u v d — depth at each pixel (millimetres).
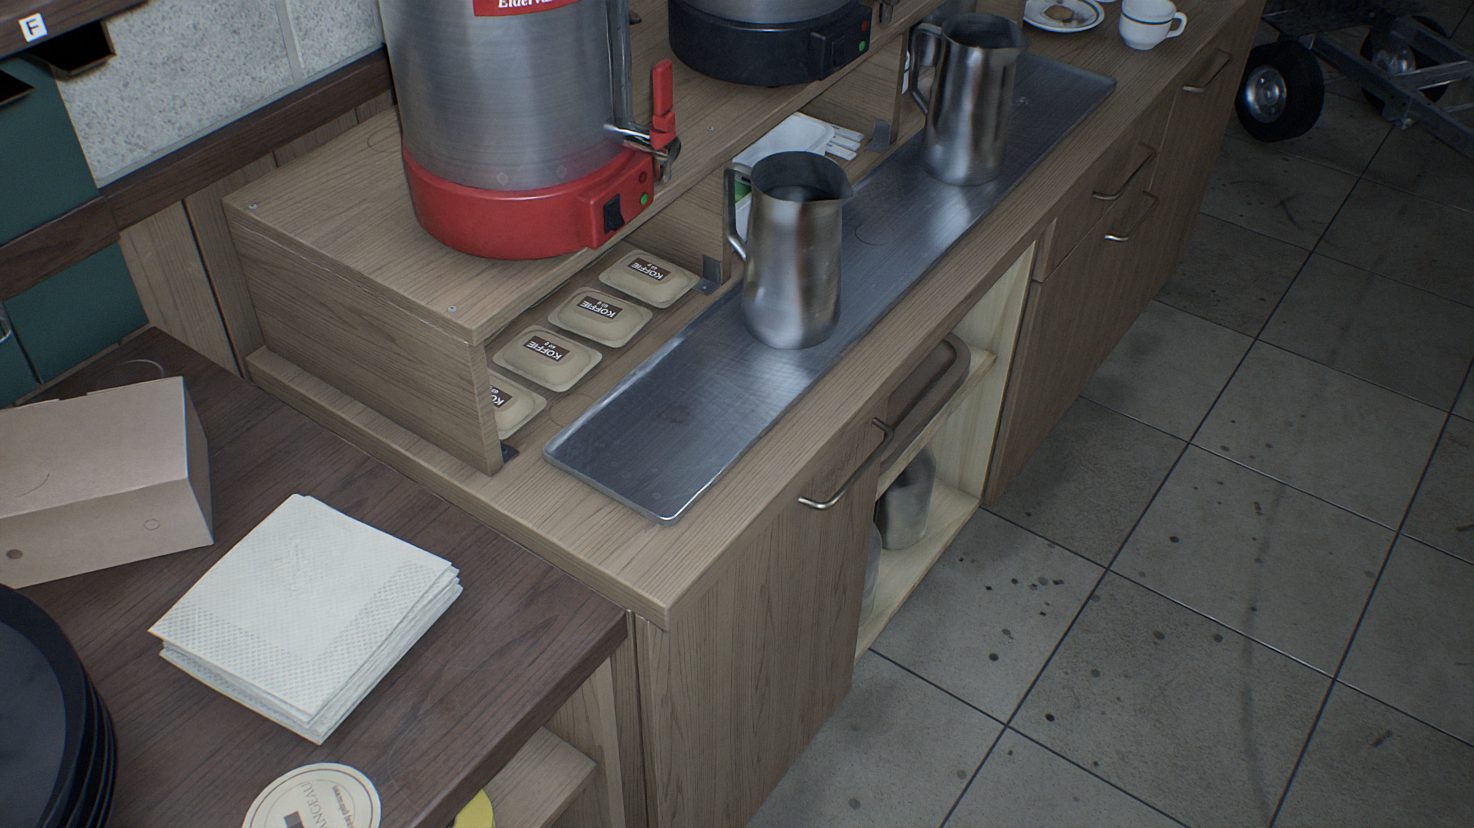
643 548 1210
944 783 1924
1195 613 2171
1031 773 1939
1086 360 2359
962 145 1633
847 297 1496
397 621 979
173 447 1044
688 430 1325
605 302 1447
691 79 1477
